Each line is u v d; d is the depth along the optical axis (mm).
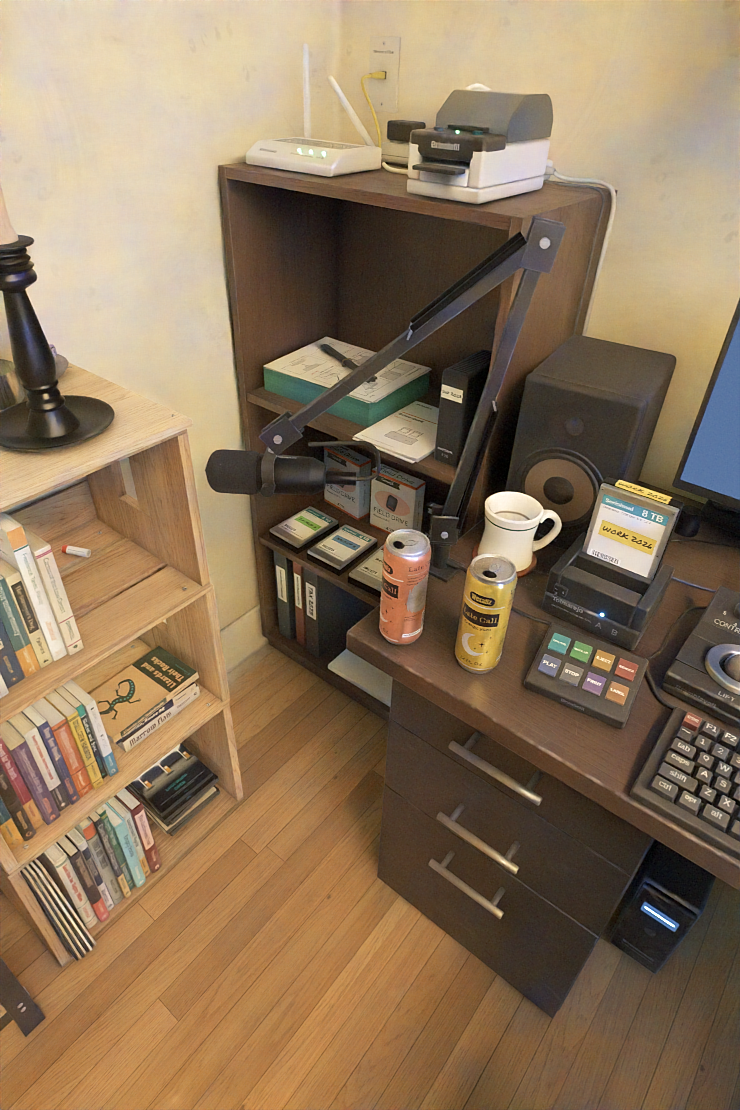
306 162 1087
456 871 1138
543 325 1054
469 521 1175
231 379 1411
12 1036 1143
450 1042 1154
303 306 1438
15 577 860
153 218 1126
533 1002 1183
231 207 1194
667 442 1230
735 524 1100
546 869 968
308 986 1216
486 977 1236
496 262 730
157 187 1109
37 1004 1181
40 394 853
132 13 971
